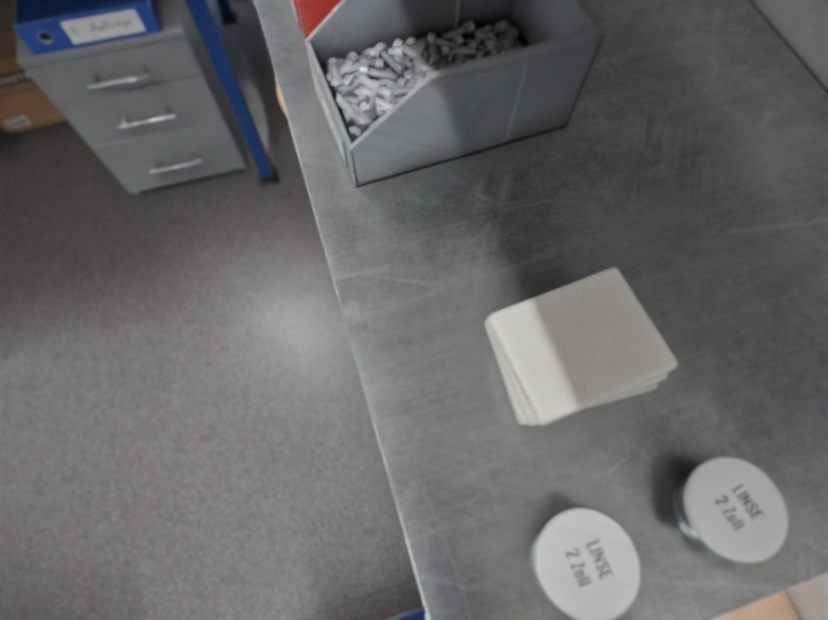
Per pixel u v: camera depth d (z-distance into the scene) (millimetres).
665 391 282
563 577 226
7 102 1810
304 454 1476
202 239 1757
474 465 264
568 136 354
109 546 1369
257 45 2139
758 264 316
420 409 275
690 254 318
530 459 266
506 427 272
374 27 341
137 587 1332
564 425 273
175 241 1752
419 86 274
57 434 1484
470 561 246
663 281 310
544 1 329
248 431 1499
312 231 1780
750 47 393
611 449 269
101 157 1602
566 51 290
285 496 1429
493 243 318
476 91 292
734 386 284
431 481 260
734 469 246
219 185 1849
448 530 251
